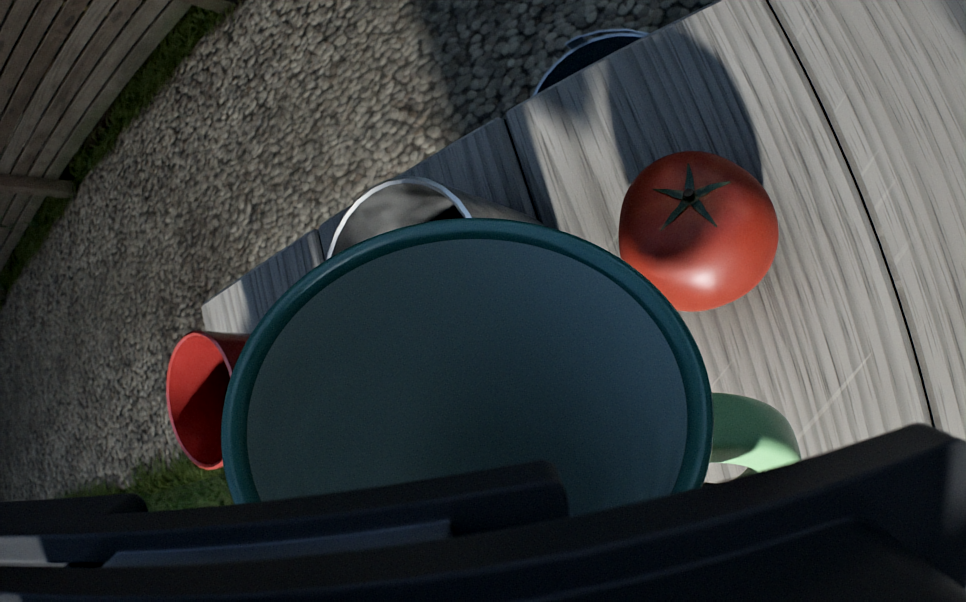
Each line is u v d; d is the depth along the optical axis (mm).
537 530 53
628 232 248
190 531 65
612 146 309
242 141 1744
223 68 1824
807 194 257
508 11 1263
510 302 158
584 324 150
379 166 1446
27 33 1556
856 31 240
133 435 2125
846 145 247
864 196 245
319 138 1560
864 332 243
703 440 108
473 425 197
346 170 1504
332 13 1554
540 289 151
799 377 259
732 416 129
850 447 54
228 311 476
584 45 890
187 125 1927
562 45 1195
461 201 259
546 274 147
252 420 120
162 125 2028
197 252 1861
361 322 151
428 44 1376
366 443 176
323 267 138
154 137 2058
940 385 223
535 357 169
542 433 192
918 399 229
